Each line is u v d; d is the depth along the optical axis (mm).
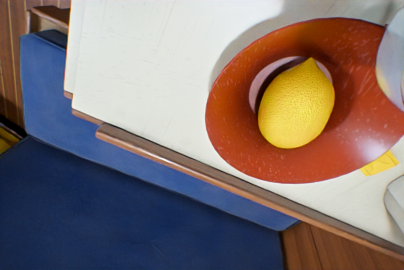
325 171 199
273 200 293
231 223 793
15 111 1222
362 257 561
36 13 482
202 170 273
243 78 180
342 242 627
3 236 482
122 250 571
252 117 222
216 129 184
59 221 553
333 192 293
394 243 357
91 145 653
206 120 170
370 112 175
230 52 193
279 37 133
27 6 862
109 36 196
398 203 257
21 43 472
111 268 532
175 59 202
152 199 720
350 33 130
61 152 696
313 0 162
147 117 249
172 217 706
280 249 808
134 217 649
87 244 546
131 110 245
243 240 763
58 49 475
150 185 753
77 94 239
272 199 293
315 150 209
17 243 485
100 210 620
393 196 265
